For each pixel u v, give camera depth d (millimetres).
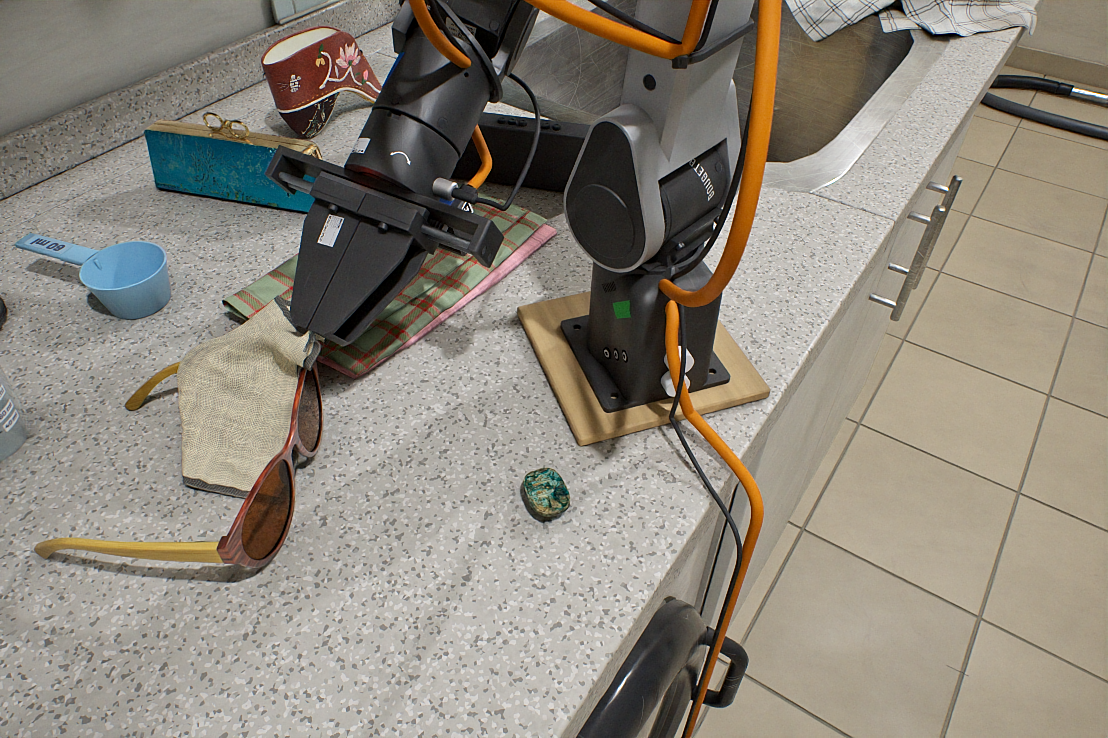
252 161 640
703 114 405
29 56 663
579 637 399
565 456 483
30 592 413
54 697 374
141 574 422
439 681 382
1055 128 2684
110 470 471
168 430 494
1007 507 1557
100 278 572
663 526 447
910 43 951
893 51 992
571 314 565
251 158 638
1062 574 1451
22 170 680
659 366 483
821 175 718
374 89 796
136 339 554
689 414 478
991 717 1263
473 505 456
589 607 411
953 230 2241
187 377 474
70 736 362
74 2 676
